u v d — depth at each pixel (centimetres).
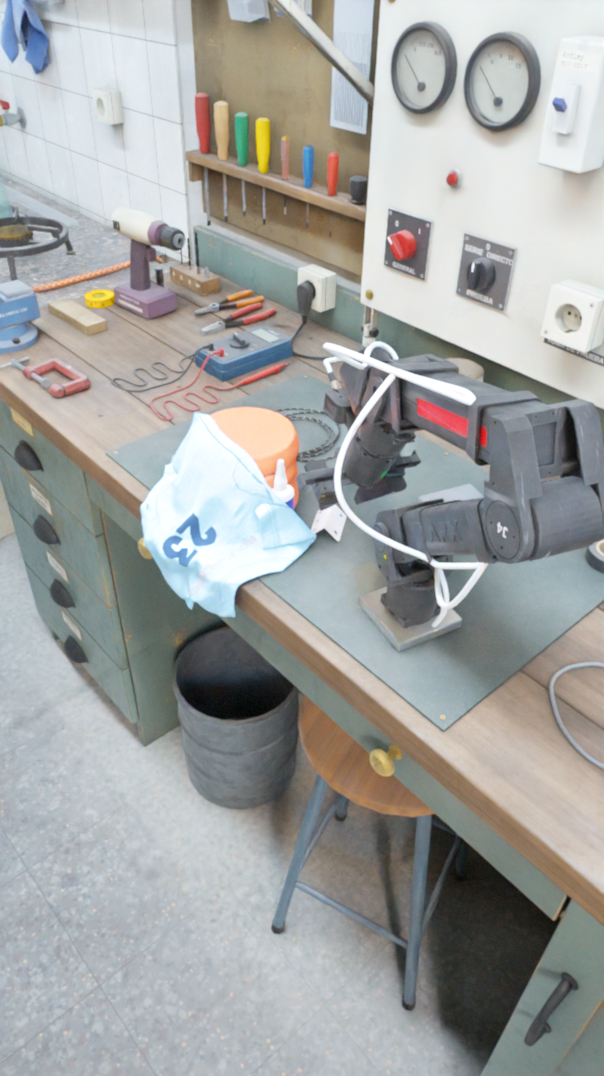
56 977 145.8
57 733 189.0
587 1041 86.6
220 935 152.2
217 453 100.7
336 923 154.3
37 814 172.0
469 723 82.5
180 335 156.1
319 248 152.4
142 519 109.9
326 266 155.3
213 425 104.8
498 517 62.0
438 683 86.4
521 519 59.1
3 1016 140.5
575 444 63.5
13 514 182.6
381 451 87.8
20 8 188.9
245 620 107.9
